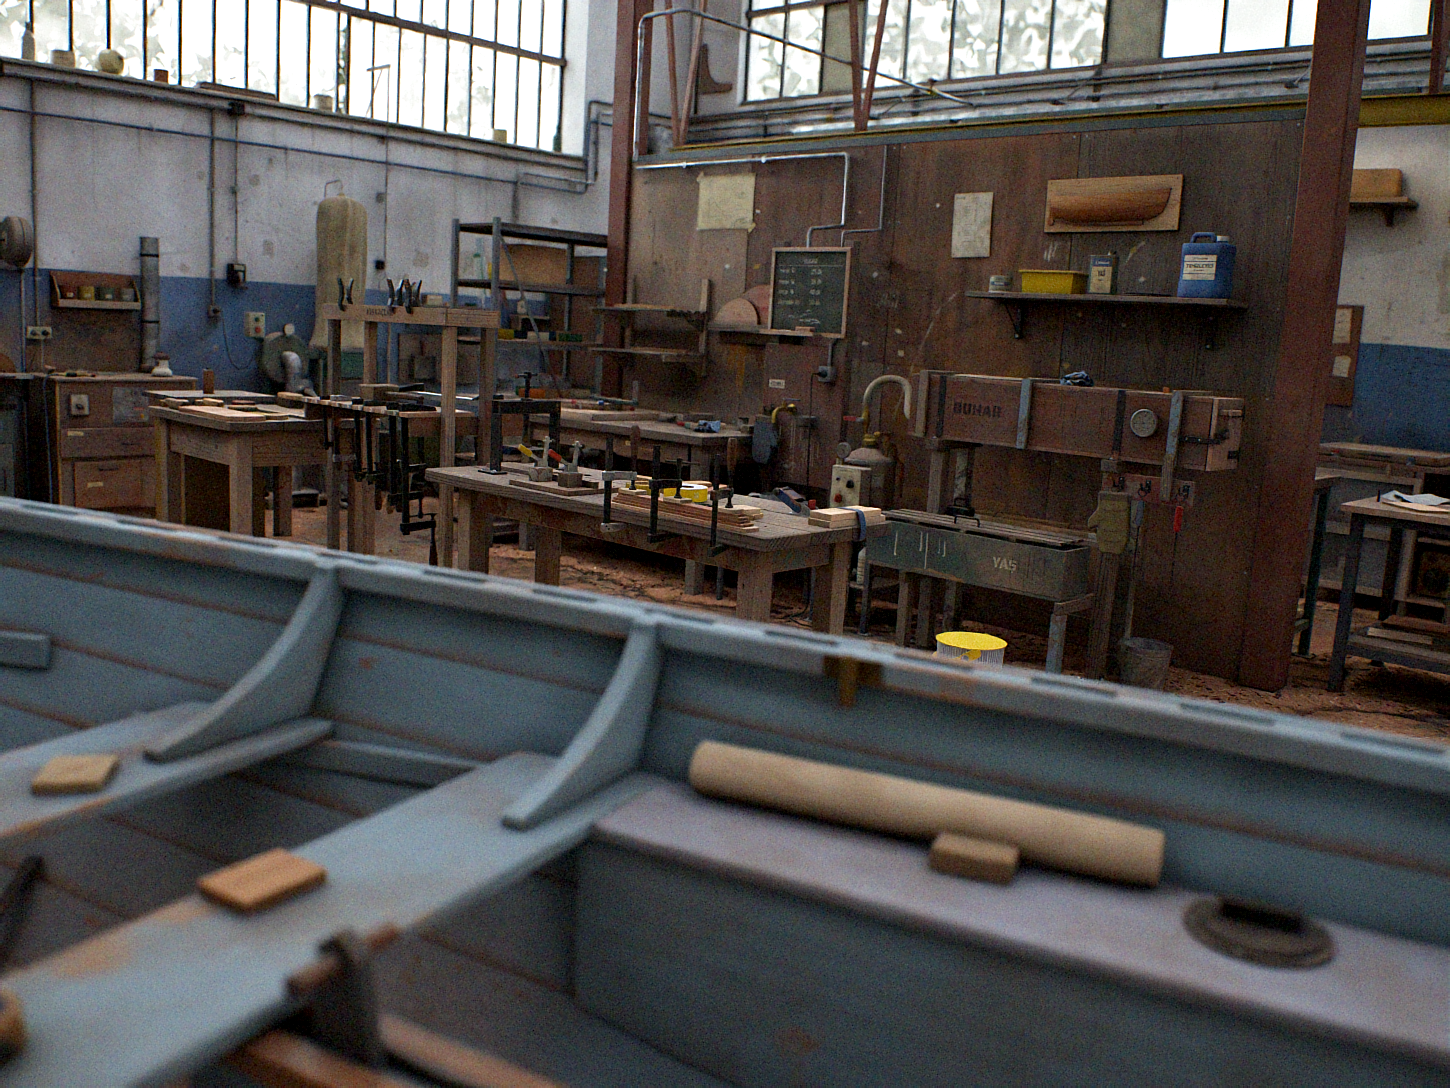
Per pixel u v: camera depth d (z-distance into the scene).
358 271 8.352
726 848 1.369
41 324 7.304
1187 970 1.144
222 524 5.931
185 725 1.558
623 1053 1.440
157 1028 0.947
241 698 1.605
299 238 8.459
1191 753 1.370
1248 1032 1.111
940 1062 1.261
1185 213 5.010
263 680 1.634
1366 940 1.219
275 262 8.358
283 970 1.047
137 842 1.686
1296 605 4.947
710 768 1.493
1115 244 5.231
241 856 1.662
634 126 7.178
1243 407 4.636
